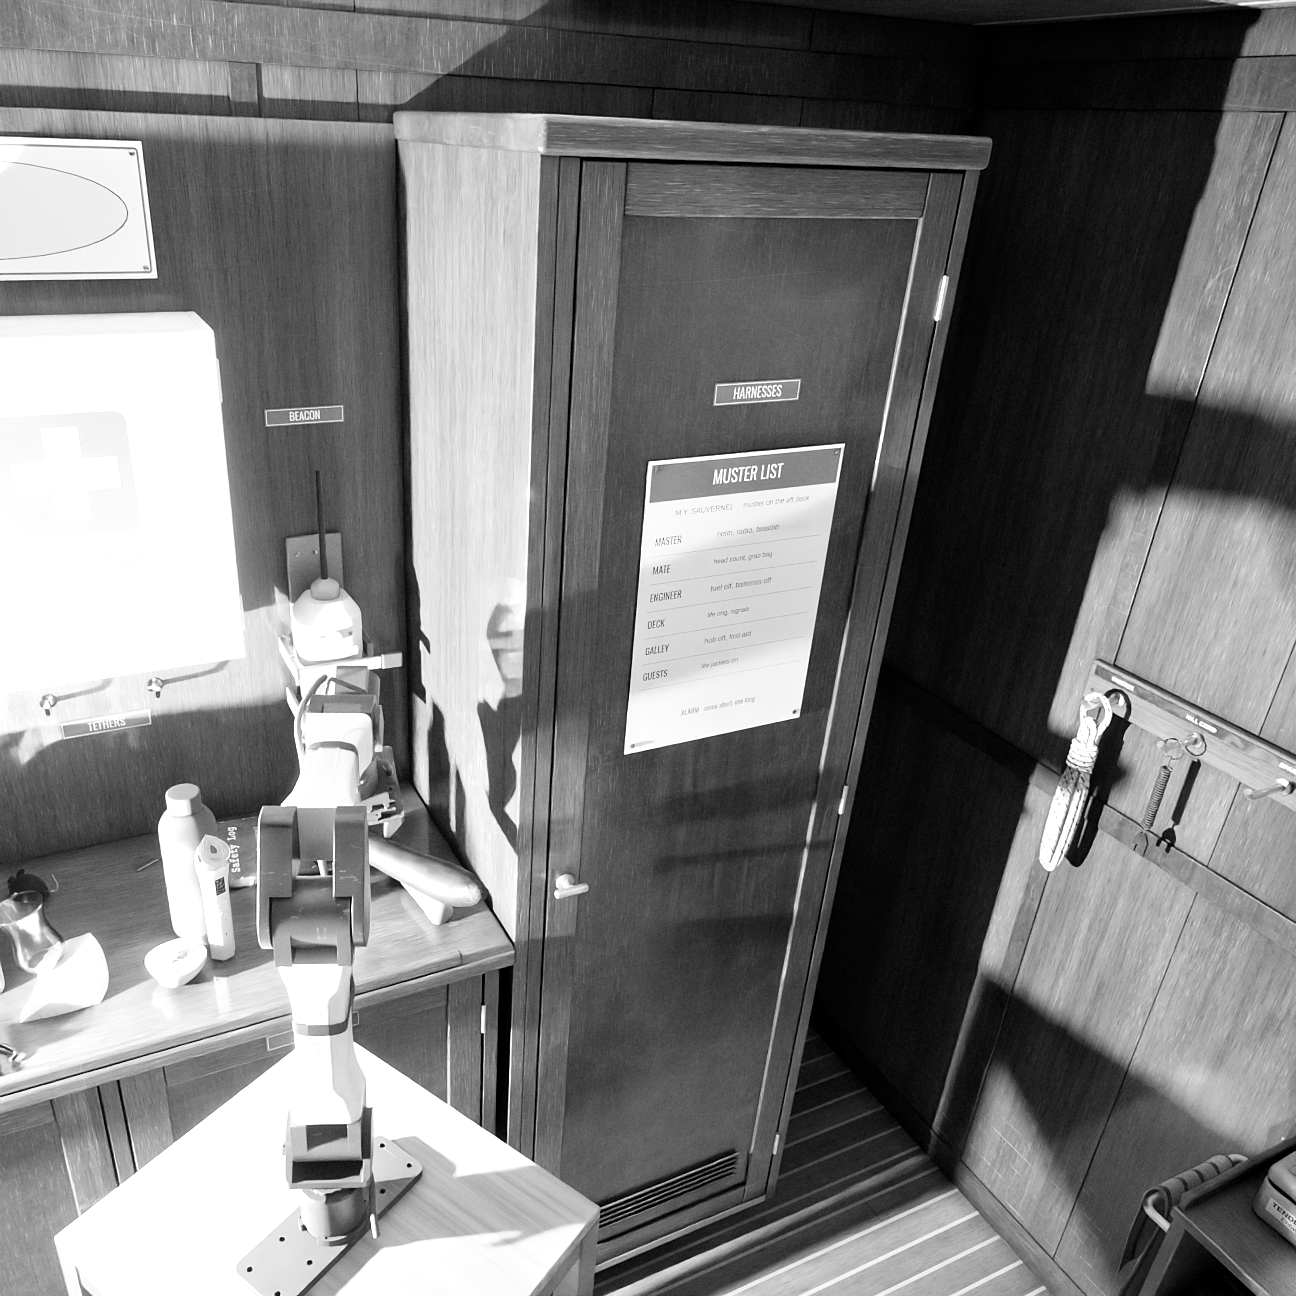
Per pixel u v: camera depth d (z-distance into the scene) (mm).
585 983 1562
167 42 1224
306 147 1322
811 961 1768
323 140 1327
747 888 1626
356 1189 1055
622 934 1550
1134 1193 1784
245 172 1305
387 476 1551
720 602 1355
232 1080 1356
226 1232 1082
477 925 1480
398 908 1505
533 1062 1579
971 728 1938
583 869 1460
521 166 1055
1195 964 1612
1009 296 1720
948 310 1306
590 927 1515
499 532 1263
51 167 1216
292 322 1404
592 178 1048
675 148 1061
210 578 1359
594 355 1131
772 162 1117
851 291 1241
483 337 1212
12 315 1266
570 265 1077
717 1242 2053
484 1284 1044
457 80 1377
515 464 1188
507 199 1097
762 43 1527
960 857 2024
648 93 1489
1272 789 1419
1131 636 1621
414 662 1672
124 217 1268
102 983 1334
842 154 1142
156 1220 1090
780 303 1207
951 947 2086
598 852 1458
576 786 1382
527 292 1089
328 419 1478
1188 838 1589
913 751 2094
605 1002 1599
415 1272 1052
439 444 1404
